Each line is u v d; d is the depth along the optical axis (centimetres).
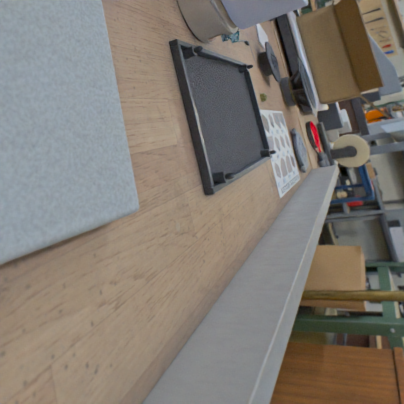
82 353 17.7
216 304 30.0
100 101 20.1
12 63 15.5
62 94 17.6
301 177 77.9
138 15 32.2
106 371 18.7
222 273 33.2
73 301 18.1
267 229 48.1
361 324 103.8
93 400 17.6
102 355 18.8
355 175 467.2
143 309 22.5
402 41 441.5
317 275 122.0
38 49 17.0
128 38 29.7
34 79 16.3
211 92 43.0
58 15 18.9
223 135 42.6
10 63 15.4
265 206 50.0
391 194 447.2
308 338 119.4
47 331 16.4
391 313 105.4
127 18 30.4
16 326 15.2
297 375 95.4
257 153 53.0
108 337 19.4
